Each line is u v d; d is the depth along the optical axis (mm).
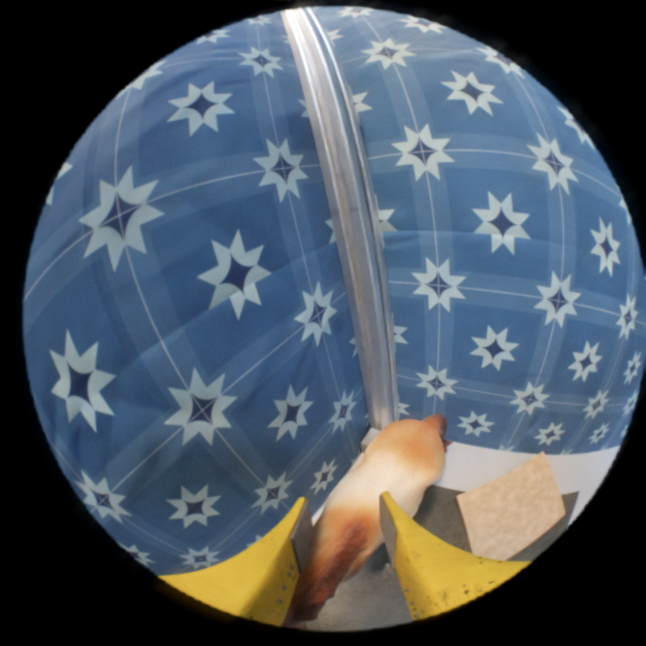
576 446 166
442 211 178
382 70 125
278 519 190
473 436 271
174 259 107
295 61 126
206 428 131
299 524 70
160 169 86
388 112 152
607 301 106
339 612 89
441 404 277
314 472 232
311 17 72
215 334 134
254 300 155
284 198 161
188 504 112
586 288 122
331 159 178
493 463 242
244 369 154
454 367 244
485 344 211
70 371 58
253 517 163
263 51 95
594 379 136
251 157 131
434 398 279
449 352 239
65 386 53
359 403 290
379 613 79
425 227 194
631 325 77
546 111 61
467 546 148
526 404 206
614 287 93
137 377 95
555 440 191
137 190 79
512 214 145
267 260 159
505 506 168
